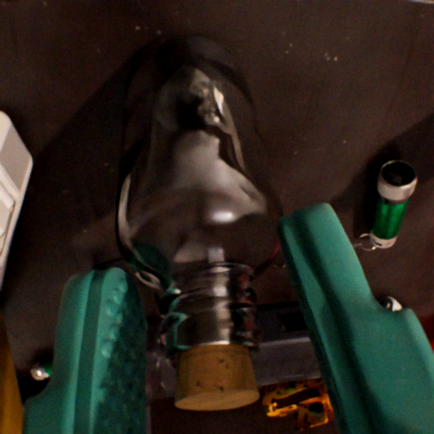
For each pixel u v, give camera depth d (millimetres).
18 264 199
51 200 163
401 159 166
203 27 111
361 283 57
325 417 370
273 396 419
